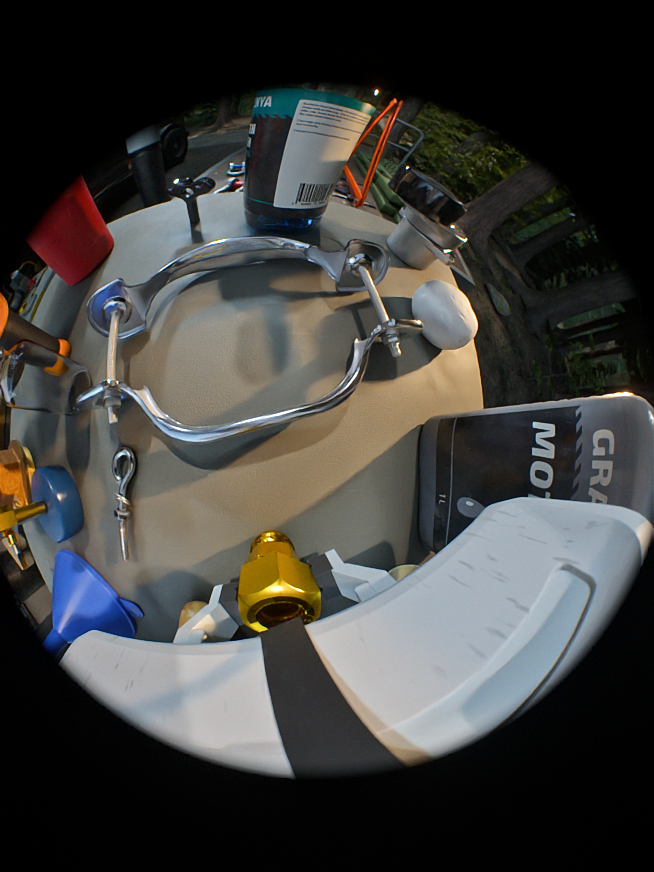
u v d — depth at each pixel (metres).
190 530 0.099
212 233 0.101
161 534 0.092
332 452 0.124
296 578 0.063
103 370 0.082
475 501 0.087
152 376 0.095
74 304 0.061
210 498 0.104
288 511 0.116
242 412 0.110
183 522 0.098
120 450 0.082
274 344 0.116
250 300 0.112
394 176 0.055
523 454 0.060
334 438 0.124
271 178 0.055
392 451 0.136
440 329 0.125
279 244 0.100
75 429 0.073
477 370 0.172
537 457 0.052
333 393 0.098
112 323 0.064
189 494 0.100
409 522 0.140
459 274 0.389
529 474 0.056
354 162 0.345
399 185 0.059
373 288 0.107
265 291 0.115
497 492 0.073
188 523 0.099
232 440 0.108
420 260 0.140
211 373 0.106
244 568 0.069
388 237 0.144
